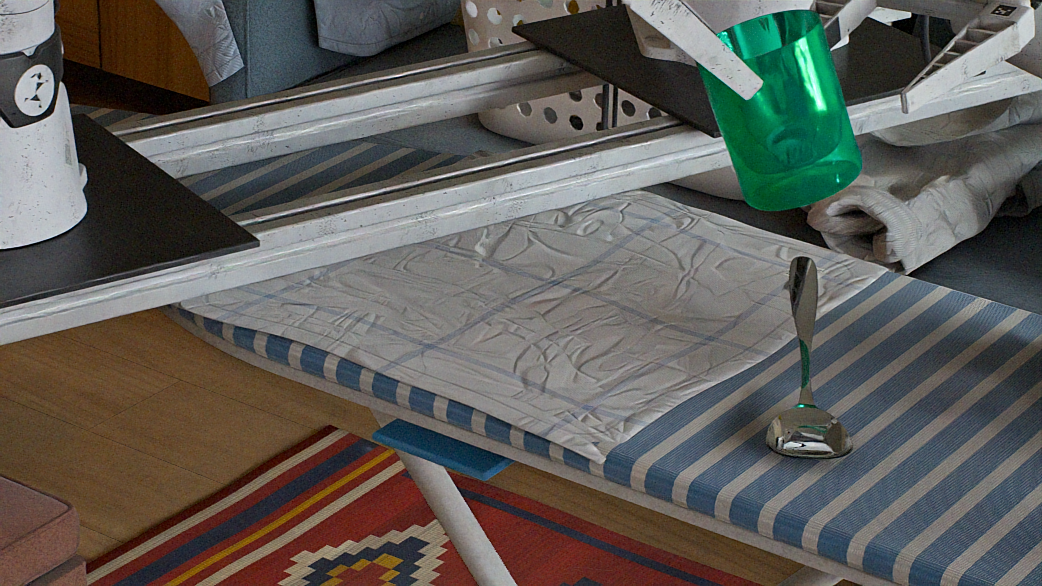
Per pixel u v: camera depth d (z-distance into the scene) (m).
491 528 3.426
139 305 1.918
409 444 1.866
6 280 1.856
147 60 4.477
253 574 3.311
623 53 2.301
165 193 2.001
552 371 1.850
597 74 2.261
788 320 1.931
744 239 2.061
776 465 1.735
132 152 2.073
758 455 1.747
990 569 1.622
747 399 1.819
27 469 3.551
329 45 3.695
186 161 2.144
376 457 3.591
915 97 1.775
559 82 2.330
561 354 1.874
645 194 2.137
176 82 4.454
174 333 3.933
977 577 1.613
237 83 3.644
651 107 3.320
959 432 1.782
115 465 3.567
